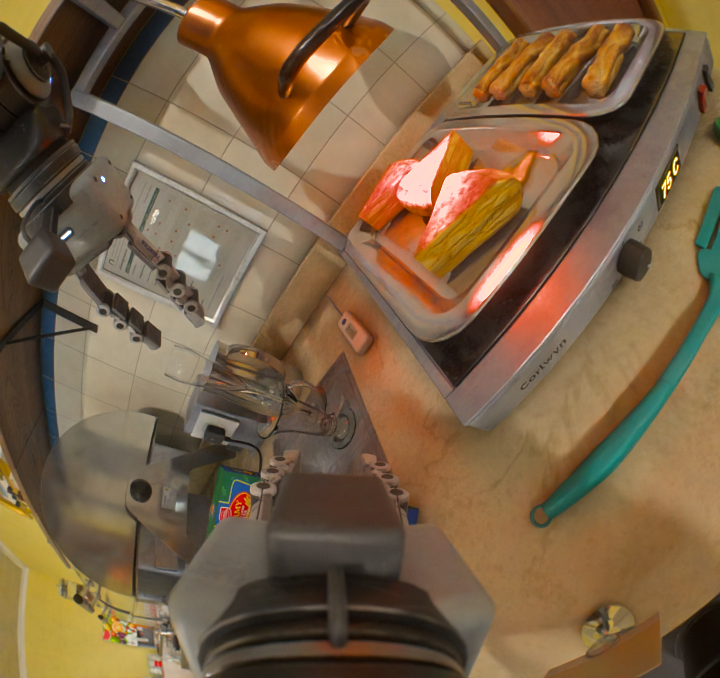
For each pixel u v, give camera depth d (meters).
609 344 0.173
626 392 0.151
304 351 0.581
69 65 0.141
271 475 0.156
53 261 0.088
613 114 0.152
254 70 0.140
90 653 0.924
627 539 0.108
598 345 0.180
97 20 0.119
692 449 0.098
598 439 0.156
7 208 0.182
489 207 0.205
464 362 0.211
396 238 0.355
